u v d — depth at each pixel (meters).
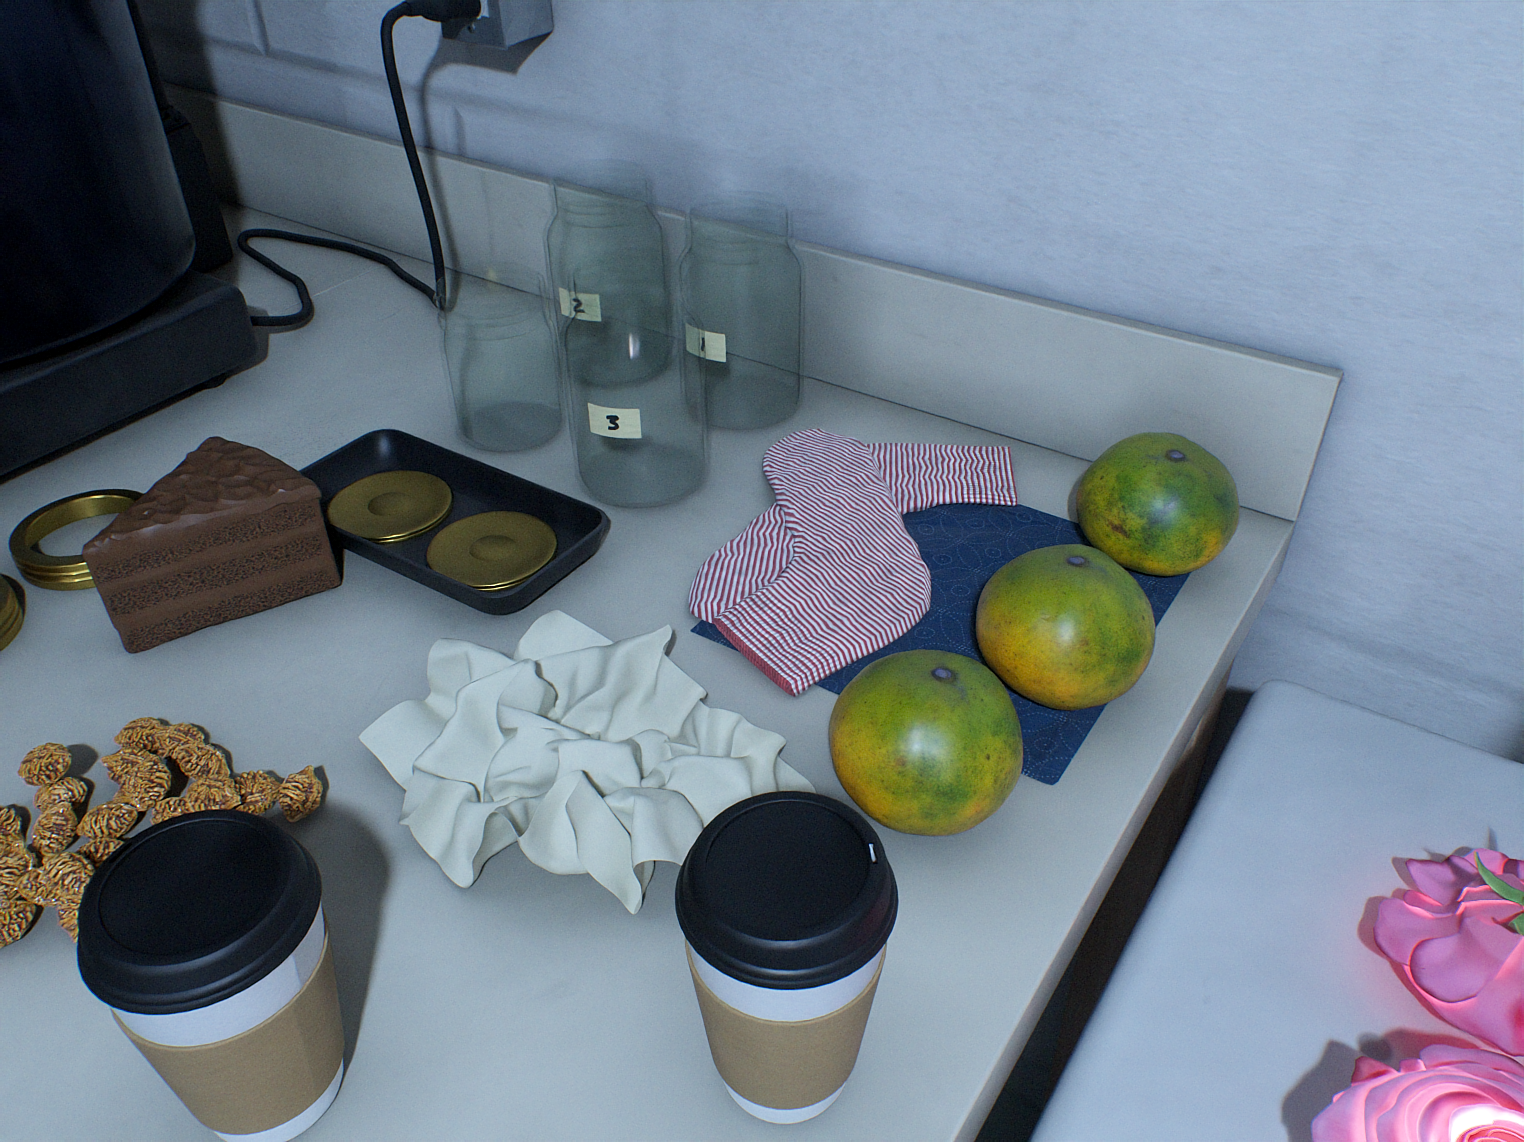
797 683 0.576
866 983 0.366
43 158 0.654
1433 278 0.598
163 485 0.602
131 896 0.356
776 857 0.366
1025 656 0.538
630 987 0.453
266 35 0.976
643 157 0.828
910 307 0.755
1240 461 0.686
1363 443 0.657
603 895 0.486
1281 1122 0.442
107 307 0.710
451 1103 0.418
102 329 0.743
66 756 0.511
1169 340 0.674
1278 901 0.519
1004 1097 1.155
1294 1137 0.438
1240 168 0.621
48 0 0.637
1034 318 0.712
